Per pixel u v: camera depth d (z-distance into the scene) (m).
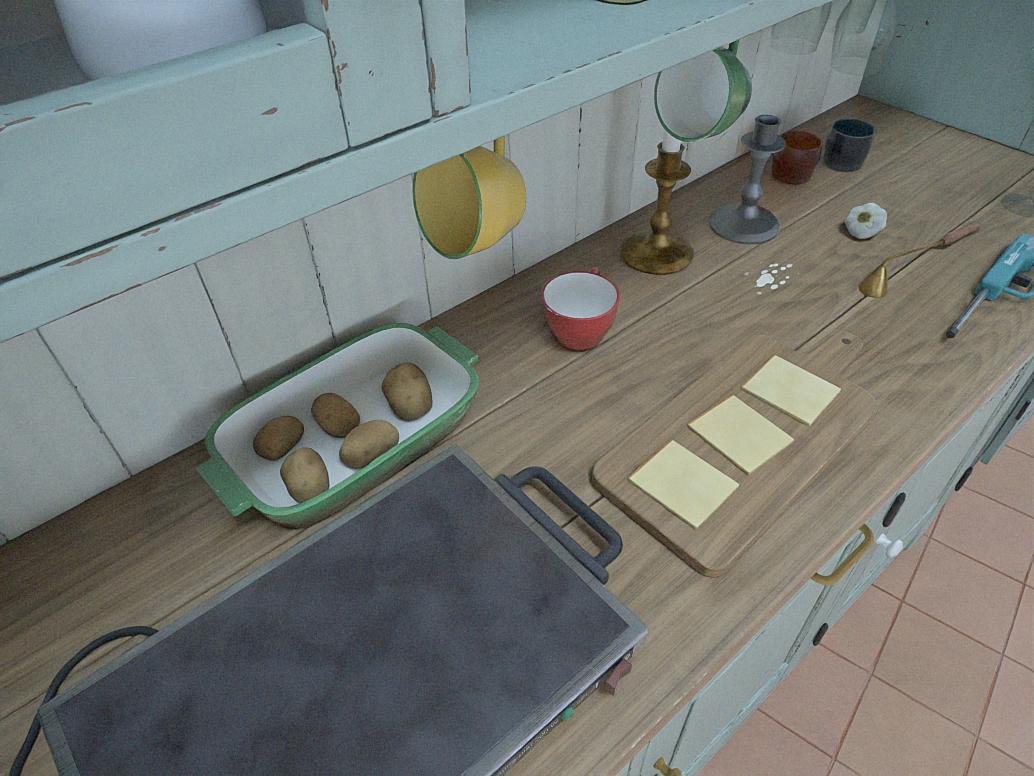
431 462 0.675
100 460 0.679
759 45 1.014
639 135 0.946
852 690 1.442
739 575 0.625
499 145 0.555
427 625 0.559
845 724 1.397
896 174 1.093
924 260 0.939
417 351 0.798
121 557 0.649
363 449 0.683
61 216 0.287
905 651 1.496
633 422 0.751
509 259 0.909
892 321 0.856
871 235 0.959
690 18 0.481
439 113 0.382
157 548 0.655
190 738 0.504
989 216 1.008
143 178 0.300
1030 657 1.482
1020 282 0.884
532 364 0.815
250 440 0.726
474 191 0.605
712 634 0.588
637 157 0.968
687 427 0.724
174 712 0.516
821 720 1.403
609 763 0.521
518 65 0.431
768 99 1.104
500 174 0.538
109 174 0.291
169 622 0.604
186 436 0.729
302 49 0.315
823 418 0.729
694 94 0.733
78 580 0.633
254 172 0.330
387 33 0.336
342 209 0.706
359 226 0.730
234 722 0.511
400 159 0.379
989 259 0.938
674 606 0.606
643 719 0.542
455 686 0.526
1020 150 1.136
